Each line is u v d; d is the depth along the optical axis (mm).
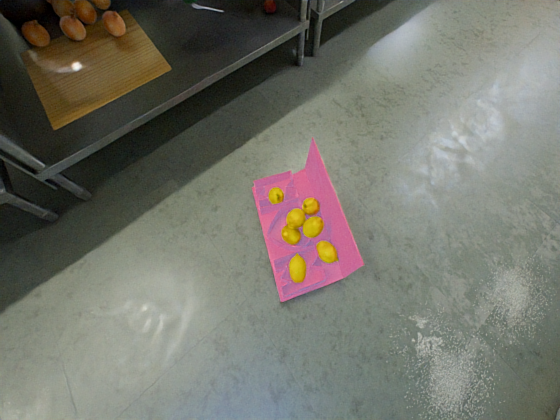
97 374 784
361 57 1377
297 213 860
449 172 1081
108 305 863
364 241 956
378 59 1371
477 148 1132
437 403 756
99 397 761
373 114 1211
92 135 882
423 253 938
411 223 986
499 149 1130
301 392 765
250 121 1191
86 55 1047
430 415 744
